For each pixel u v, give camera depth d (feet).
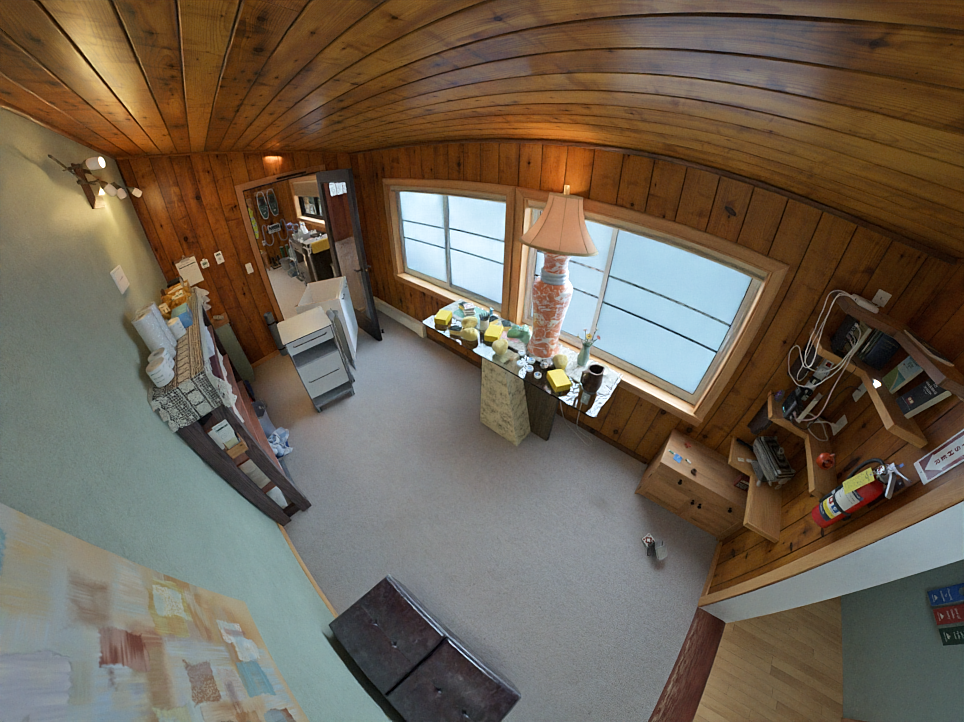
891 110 0.695
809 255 2.971
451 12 1.323
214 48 1.331
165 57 1.225
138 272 4.111
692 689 3.030
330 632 3.517
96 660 0.510
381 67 2.279
